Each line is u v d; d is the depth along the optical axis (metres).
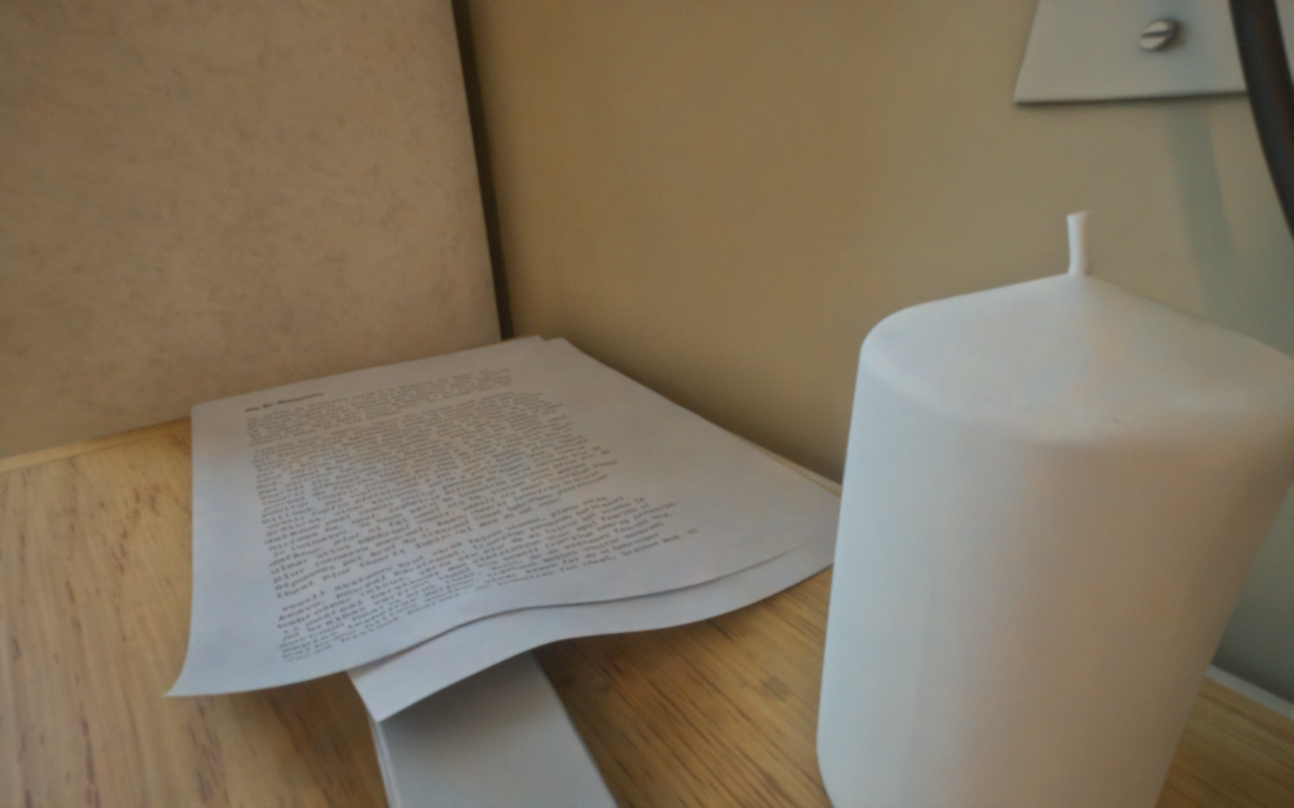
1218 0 0.197
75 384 0.404
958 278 0.270
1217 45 0.199
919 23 0.256
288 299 0.453
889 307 0.296
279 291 0.449
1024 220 0.247
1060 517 0.113
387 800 0.186
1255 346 0.124
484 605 0.213
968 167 0.256
